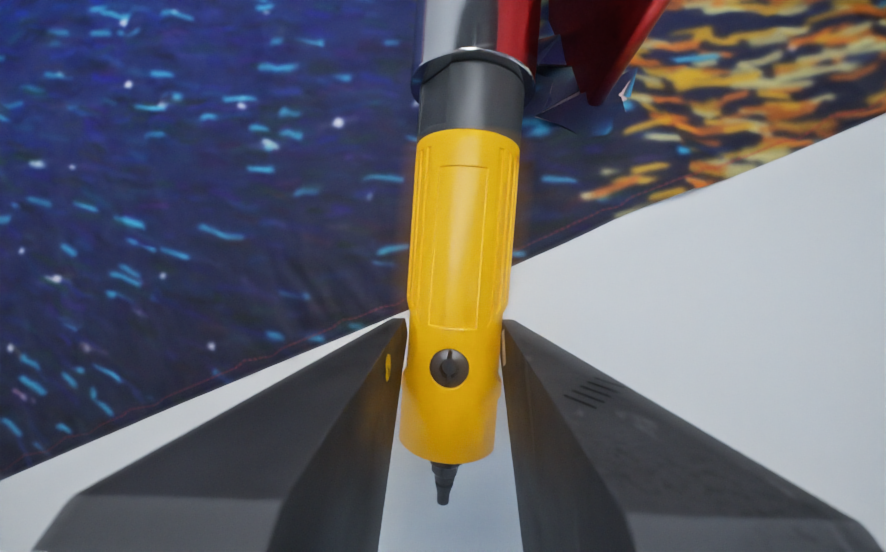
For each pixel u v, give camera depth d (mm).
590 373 71
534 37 105
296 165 158
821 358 131
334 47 158
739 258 136
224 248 160
